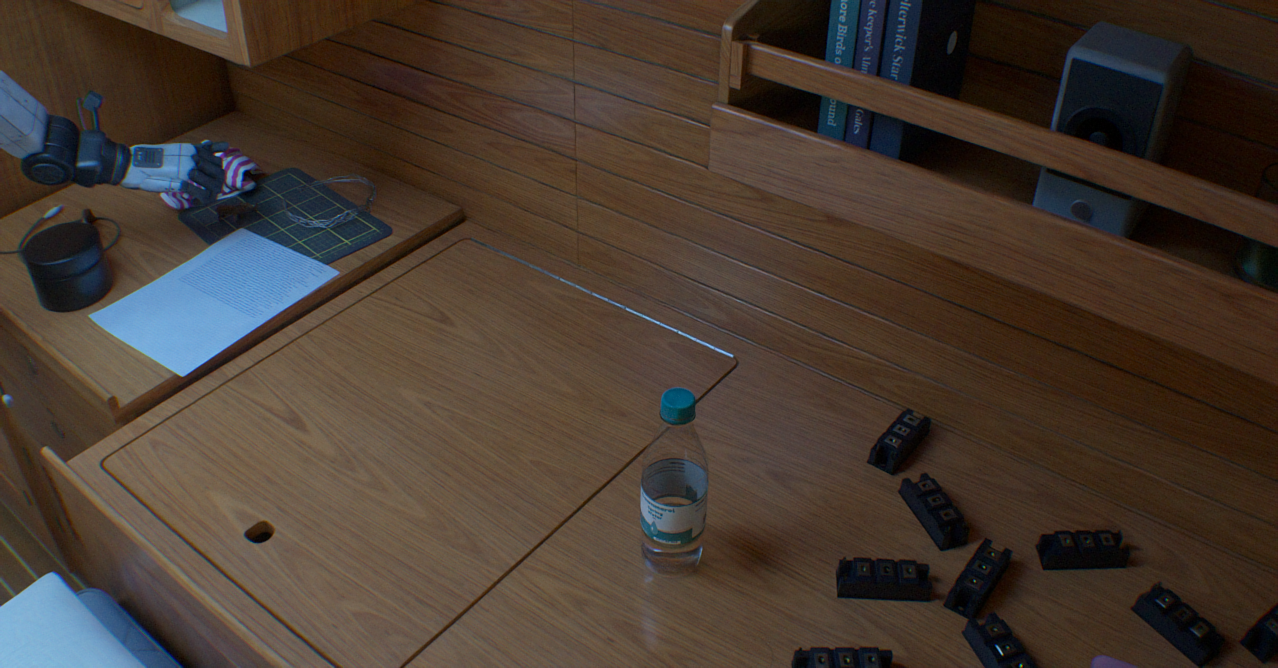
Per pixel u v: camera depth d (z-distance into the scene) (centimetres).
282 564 105.0
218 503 111.6
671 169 131.3
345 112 168.1
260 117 185.2
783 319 132.0
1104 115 81.1
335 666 95.9
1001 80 99.4
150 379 125.4
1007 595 103.2
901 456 117.8
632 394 128.2
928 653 97.5
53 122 130.1
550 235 151.5
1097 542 105.9
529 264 150.7
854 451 120.5
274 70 175.3
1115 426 109.5
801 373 132.0
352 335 136.8
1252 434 99.6
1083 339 107.1
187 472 115.3
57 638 100.7
